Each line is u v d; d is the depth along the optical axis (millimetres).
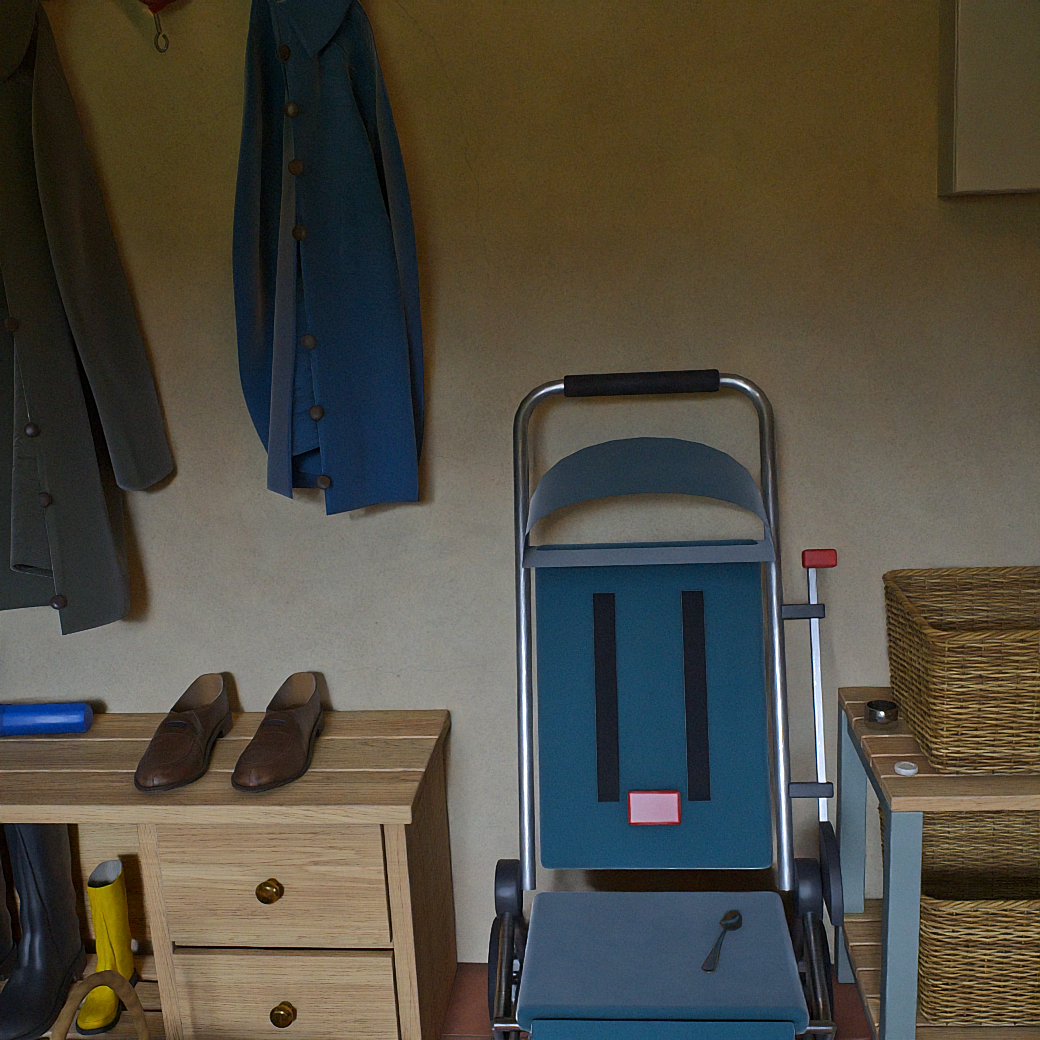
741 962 1436
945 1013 1583
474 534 1867
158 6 1685
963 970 1563
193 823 1620
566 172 1736
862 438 1779
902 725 1686
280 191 1745
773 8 1661
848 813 1850
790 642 1858
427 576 1890
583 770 1585
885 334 1743
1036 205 1684
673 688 1587
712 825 1558
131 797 1649
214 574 1923
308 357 1662
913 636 1571
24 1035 1798
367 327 1688
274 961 1668
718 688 1581
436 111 1734
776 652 1603
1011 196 1685
